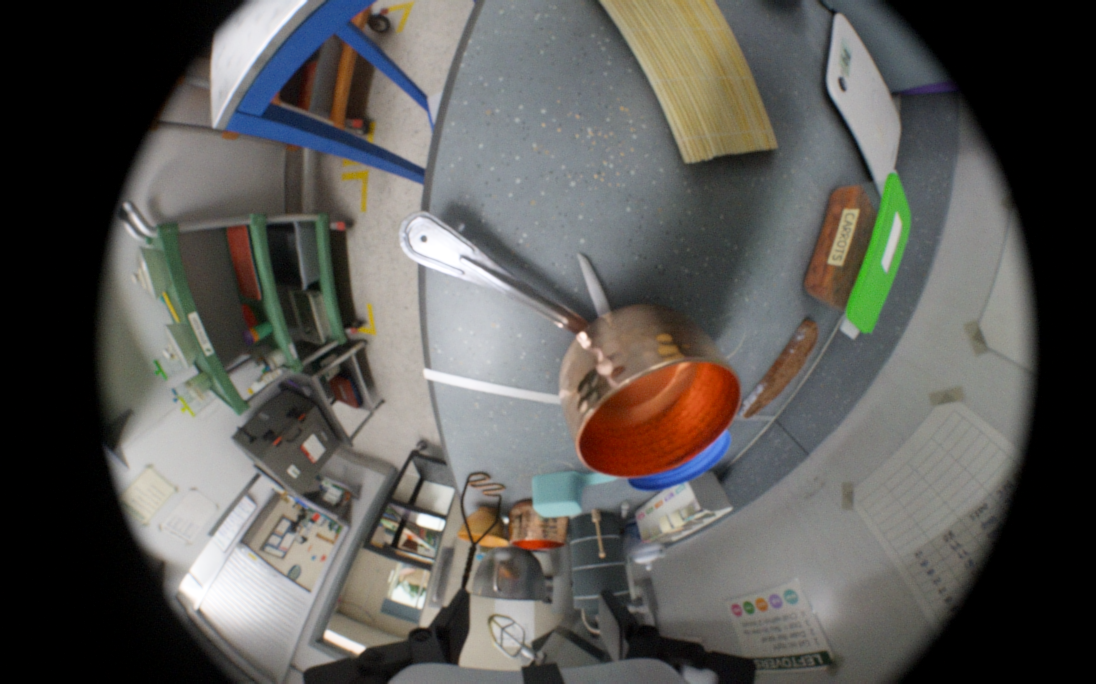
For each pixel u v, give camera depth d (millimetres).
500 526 346
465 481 324
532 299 145
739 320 185
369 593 1900
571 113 99
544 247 148
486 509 379
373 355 1190
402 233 105
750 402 238
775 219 131
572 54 72
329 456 828
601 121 102
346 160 578
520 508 341
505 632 251
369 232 807
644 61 69
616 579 282
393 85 429
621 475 146
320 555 1496
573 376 127
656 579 422
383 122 527
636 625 53
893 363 106
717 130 92
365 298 987
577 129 105
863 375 143
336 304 819
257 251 320
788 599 117
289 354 555
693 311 178
